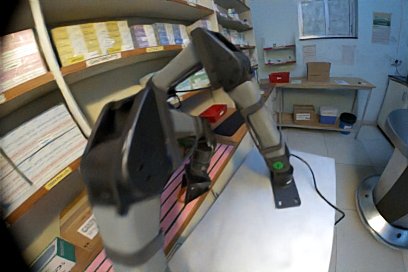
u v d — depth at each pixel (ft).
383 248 1.479
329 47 4.787
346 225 2.366
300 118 6.137
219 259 0.702
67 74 0.553
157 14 1.575
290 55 5.823
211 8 2.183
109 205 0.223
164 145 0.430
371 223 2.008
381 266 1.198
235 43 3.442
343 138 5.278
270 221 0.912
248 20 4.240
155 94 0.419
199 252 0.753
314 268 0.532
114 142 0.295
